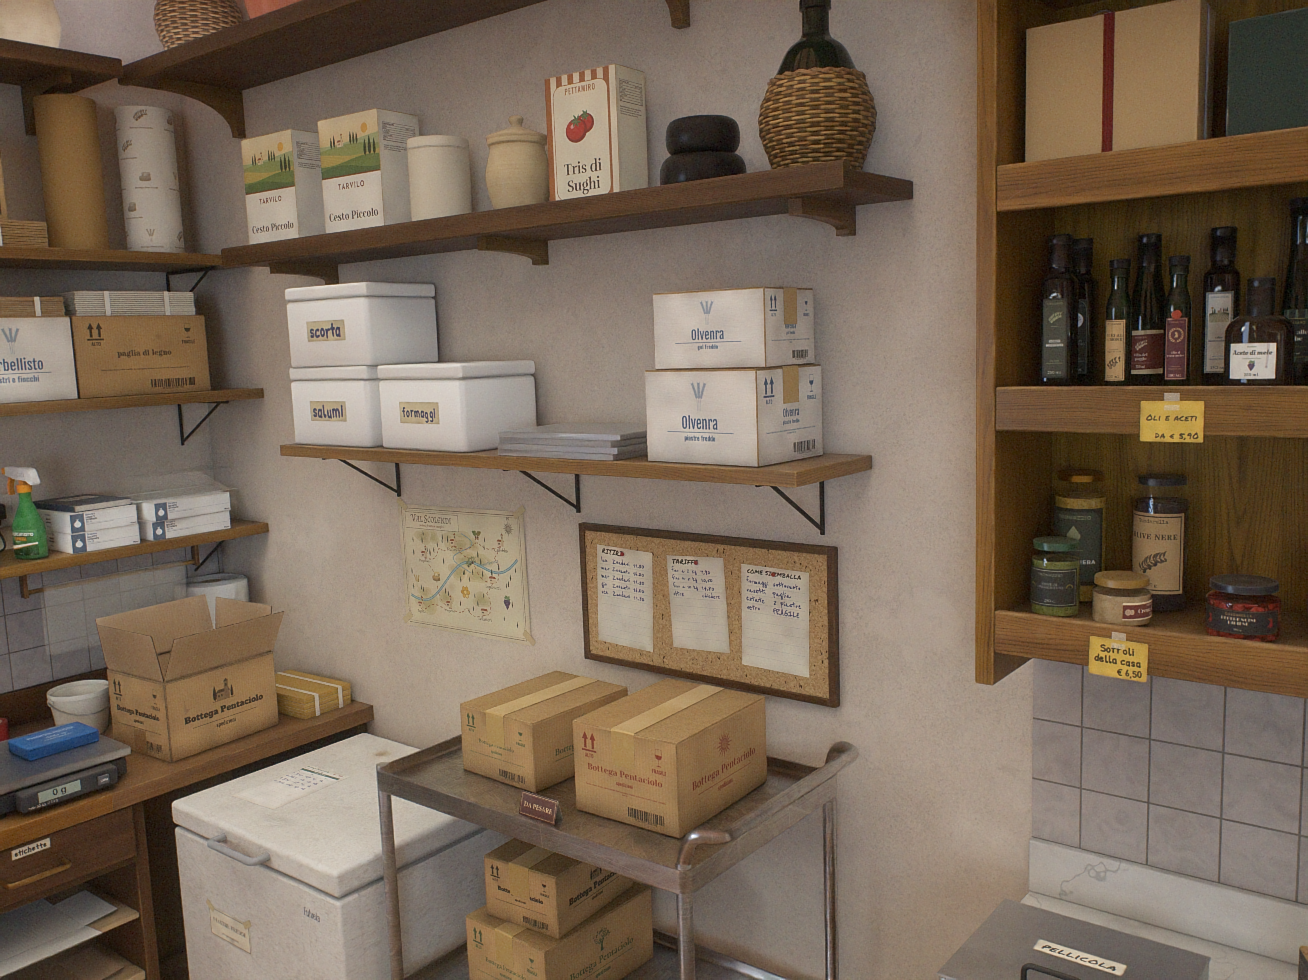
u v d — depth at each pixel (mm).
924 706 1971
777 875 2218
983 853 1937
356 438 2490
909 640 1973
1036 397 1529
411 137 2497
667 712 1946
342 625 3018
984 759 1913
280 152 2639
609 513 2372
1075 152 1527
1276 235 1535
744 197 1786
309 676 3063
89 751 2483
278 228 2681
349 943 2145
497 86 2415
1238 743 1651
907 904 2043
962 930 1980
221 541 3167
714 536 2185
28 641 2927
